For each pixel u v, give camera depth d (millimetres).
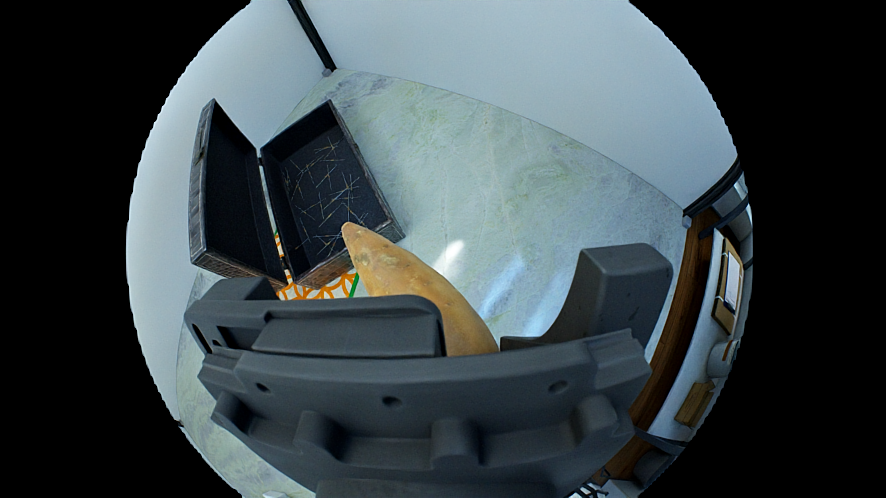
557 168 461
